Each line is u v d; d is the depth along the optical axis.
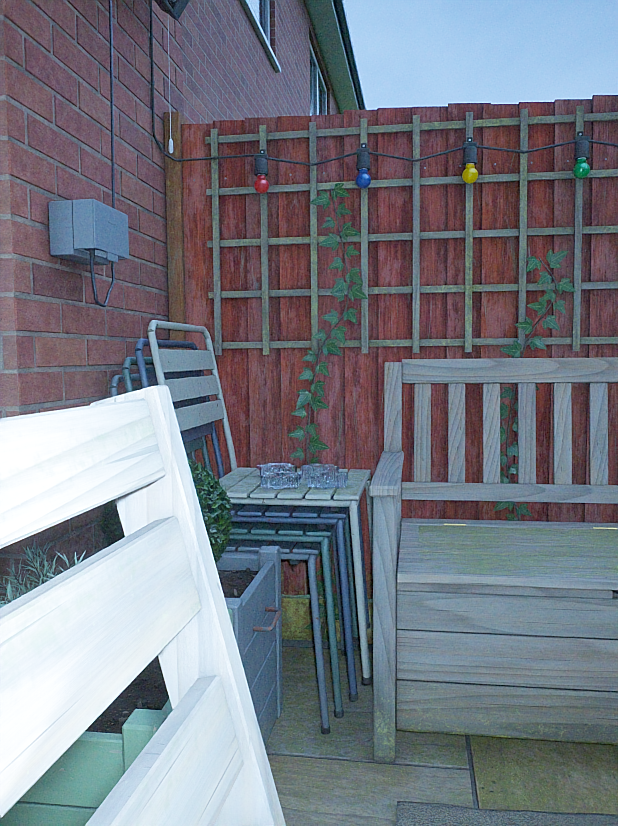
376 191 2.057
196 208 2.142
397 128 2.009
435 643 1.524
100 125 1.698
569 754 1.569
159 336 2.093
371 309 2.089
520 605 1.486
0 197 1.324
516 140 1.981
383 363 2.088
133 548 0.324
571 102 1.940
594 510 2.028
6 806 0.209
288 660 2.089
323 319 2.108
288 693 1.882
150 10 1.981
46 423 0.280
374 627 1.527
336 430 2.138
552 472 2.035
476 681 1.517
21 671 0.230
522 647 1.494
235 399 2.179
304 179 2.086
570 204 1.965
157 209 2.069
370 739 1.648
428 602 1.518
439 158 2.018
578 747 1.597
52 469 0.276
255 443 2.176
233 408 2.182
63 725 0.244
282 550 1.686
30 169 1.384
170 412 0.390
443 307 2.056
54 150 1.477
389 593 1.514
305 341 2.109
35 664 0.238
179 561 0.368
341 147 2.062
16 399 1.356
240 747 0.387
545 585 1.443
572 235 1.973
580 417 2.020
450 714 1.533
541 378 1.940
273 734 1.675
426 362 1.995
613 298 1.973
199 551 0.383
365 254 2.047
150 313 2.027
